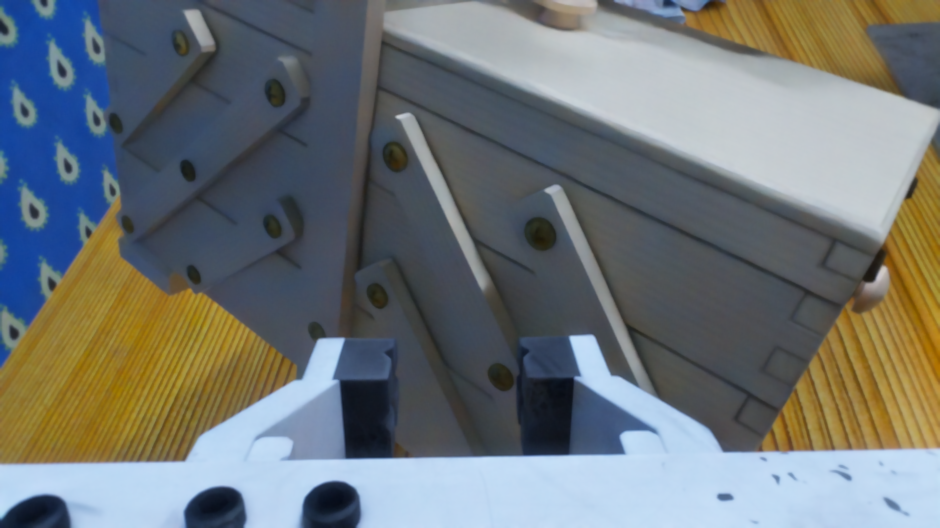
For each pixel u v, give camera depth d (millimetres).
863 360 531
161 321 640
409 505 74
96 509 73
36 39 664
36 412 583
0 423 579
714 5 931
